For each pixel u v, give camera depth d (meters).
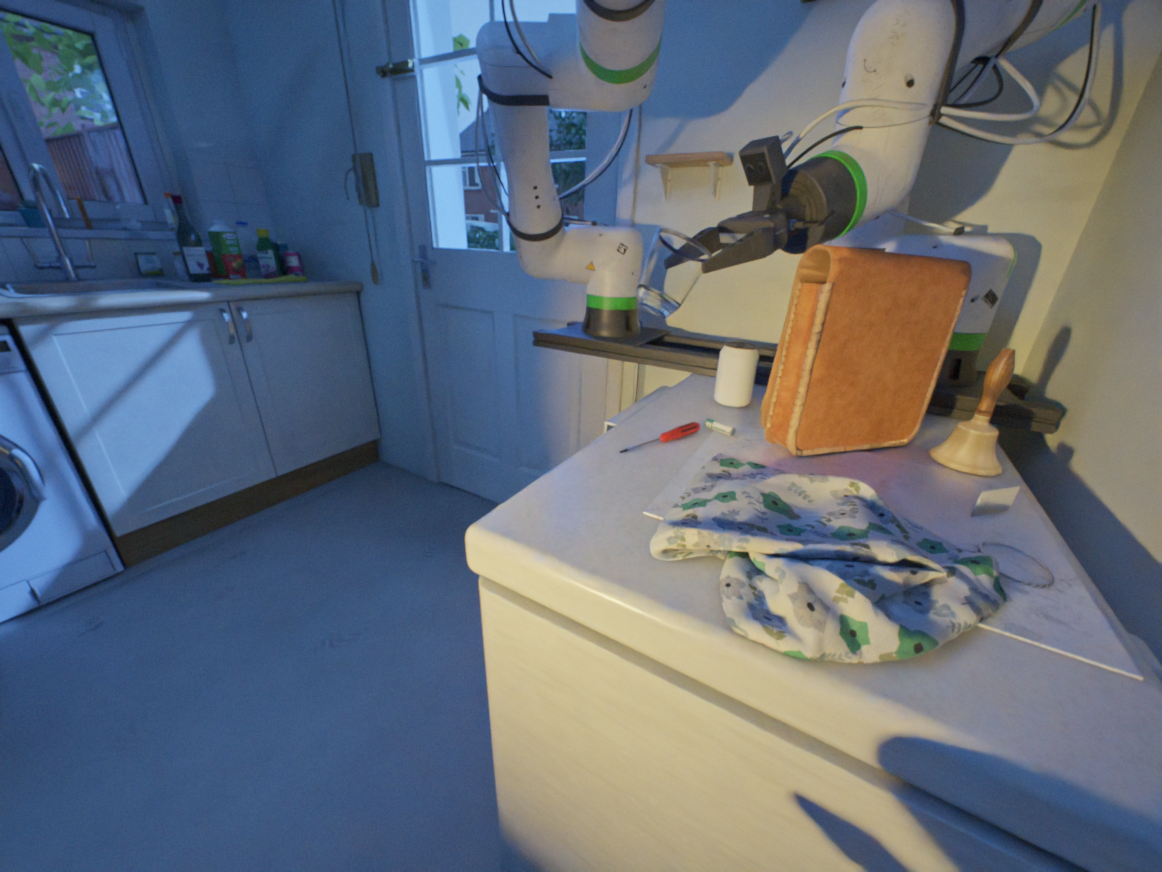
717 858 0.410
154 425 1.498
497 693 0.510
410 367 1.999
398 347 1.994
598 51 0.615
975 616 0.336
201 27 1.798
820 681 0.301
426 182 1.623
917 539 0.438
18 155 1.564
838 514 0.444
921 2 0.442
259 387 1.742
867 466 0.593
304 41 1.679
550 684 0.451
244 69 1.894
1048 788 0.248
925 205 0.965
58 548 1.378
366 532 1.797
